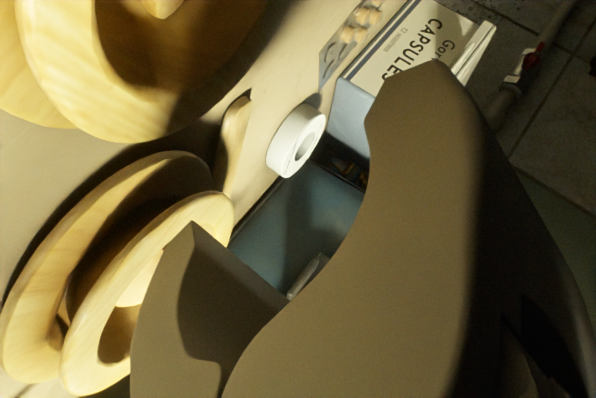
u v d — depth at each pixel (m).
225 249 0.180
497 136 0.662
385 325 0.084
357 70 0.424
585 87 0.696
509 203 0.103
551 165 0.647
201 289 0.141
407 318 0.082
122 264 0.202
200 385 0.103
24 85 0.140
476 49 0.442
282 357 0.094
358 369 0.082
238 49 0.181
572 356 0.115
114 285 0.204
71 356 0.207
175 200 0.271
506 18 0.743
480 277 0.082
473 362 0.075
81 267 0.227
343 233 0.418
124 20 0.159
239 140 0.303
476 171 0.094
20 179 0.178
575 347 0.118
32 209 0.192
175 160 0.238
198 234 0.164
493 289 0.086
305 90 0.373
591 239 0.618
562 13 0.716
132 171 0.216
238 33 0.180
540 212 0.631
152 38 0.165
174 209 0.219
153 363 0.117
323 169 0.450
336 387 0.082
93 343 0.217
